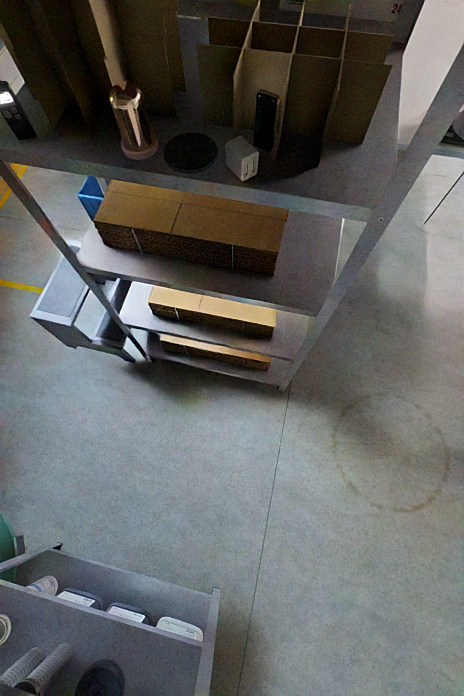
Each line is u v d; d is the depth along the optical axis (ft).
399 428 5.477
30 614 3.224
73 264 3.151
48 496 5.178
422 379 5.779
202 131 2.017
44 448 5.448
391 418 5.540
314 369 5.878
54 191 7.543
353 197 1.804
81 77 1.846
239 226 2.831
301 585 4.695
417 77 5.089
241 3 2.426
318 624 4.526
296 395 5.710
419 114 4.774
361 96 1.721
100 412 5.654
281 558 4.821
